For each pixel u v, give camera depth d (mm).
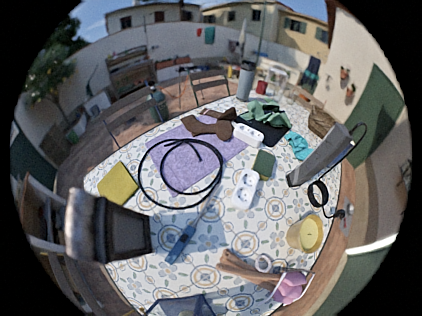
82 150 1312
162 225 255
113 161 364
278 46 4200
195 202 299
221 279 173
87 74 1301
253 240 236
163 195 306
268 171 324
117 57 1673
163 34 1988
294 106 695
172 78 3145
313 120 473
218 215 280
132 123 1681
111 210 132
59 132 949
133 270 159
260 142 394
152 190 312
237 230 255
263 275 148
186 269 188
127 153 390
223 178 345
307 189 308
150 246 211
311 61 1503
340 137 132
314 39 2617
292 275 135
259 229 253
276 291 114
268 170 326
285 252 203
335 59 634
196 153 383
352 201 815
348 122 1050
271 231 247
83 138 1512
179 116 527
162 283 153
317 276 374
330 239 614
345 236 542
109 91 2210
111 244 98
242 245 230
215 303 123
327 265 411
